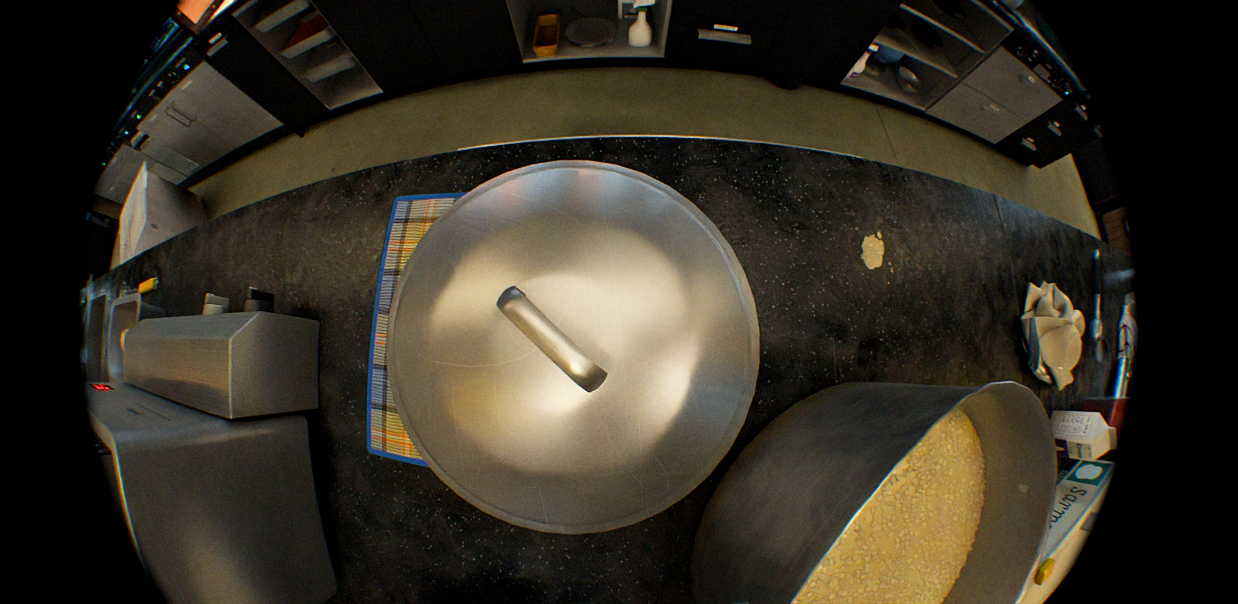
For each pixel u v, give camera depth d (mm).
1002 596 100
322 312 269
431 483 249
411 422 236
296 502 200
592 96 1290
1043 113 741
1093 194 1195
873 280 270
